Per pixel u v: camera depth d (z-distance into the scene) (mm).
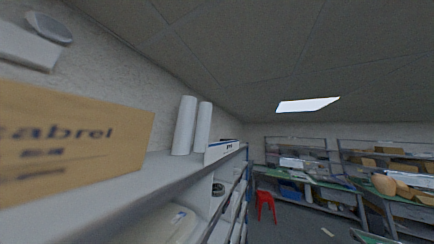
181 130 563
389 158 2022
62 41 330
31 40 281
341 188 1704
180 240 319
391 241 815
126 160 281
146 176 274
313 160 2146
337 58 548
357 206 1683
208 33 444
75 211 149
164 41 493
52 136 181
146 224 358
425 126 1939
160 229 343
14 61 279
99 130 235
